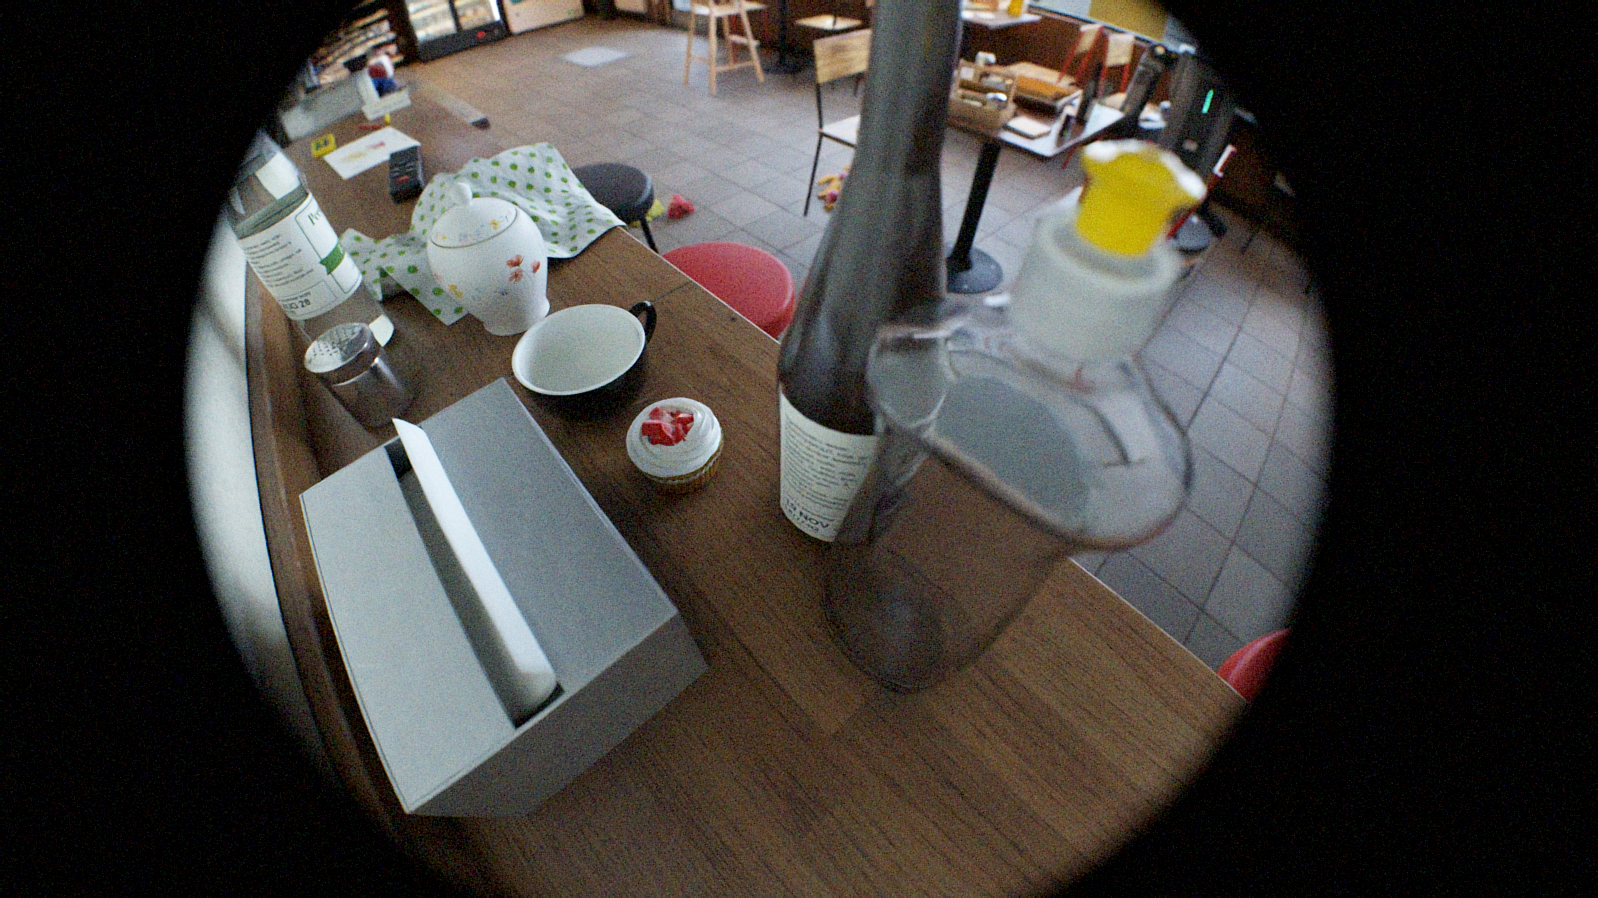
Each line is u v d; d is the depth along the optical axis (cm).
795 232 250.2
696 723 26.1
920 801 23.3
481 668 18.0
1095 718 25.1
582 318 40.5
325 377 35.0
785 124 344.4
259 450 31.3
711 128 343.4
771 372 42.9
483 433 25.4
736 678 27.6
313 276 37.7
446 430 25.6
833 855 21.9
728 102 378.6
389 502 22.8
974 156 307.0
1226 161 138.0
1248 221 263.9
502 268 40.4
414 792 15.0
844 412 21.1
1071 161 305.3
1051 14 291.5
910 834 22.3
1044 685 26.5
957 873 21.0
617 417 40.1
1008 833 21.9
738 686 27.3
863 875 21.2
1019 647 28.0
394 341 47.3
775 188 281.1
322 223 37.6
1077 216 8.9
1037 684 26.6
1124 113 183.1
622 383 35.4
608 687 19.4
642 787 24.1
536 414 40.5
